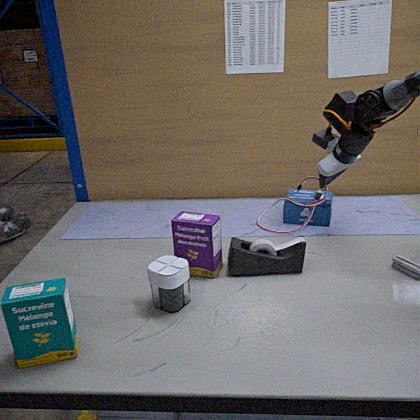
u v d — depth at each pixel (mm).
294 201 1093
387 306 783
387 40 1105
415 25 1088
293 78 1160
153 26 1136
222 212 1207
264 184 1283
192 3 1107
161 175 1297
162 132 1245
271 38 1124
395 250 965
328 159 981
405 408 600
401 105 830
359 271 895
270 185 1283
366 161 1232
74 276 940
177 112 1219
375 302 796
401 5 1073
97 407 646
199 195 1313
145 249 1035
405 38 1101
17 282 930
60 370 681
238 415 1379
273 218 1152
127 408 642
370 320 750
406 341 698
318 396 608
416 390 607
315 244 1011
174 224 885
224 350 702
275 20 1107
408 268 869
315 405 611
